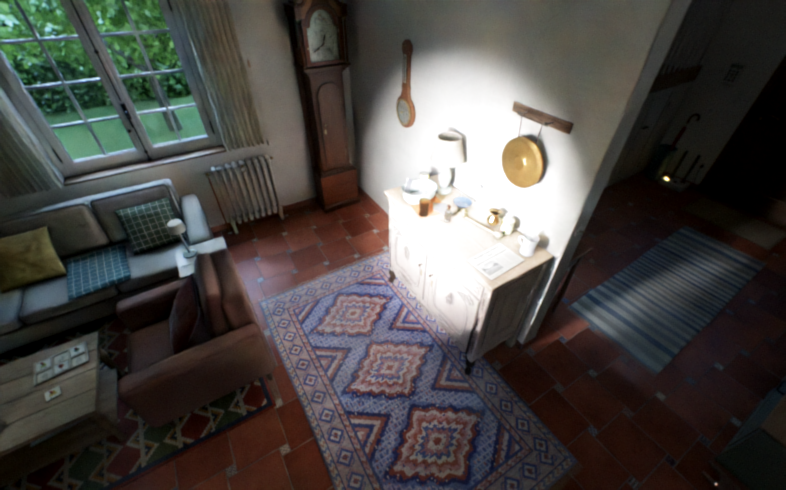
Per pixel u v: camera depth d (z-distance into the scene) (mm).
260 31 3029
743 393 2512
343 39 3195
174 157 3256
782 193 3971
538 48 1771
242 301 2085
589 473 2115
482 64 2112
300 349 2738
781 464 1874
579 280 3356
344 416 2350
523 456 2177
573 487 2059
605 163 1719
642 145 4528
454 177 2730
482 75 2142
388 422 2324
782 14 3525
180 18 2779
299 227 3940
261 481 2064
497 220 2300
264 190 3886
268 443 2222
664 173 4905
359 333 2858
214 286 2061
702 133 4397
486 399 2451
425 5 2355
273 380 2546
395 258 2965
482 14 1989
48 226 2707
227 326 2197
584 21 1544
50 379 2057
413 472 2103
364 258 3558
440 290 2482
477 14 2019
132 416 2334
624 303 3135
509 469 2122
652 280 3360
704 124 4350
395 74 2938
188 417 2333
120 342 2767
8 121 2479
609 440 2259
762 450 1930
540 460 2161
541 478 2087
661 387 2539
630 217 4164
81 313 2671
